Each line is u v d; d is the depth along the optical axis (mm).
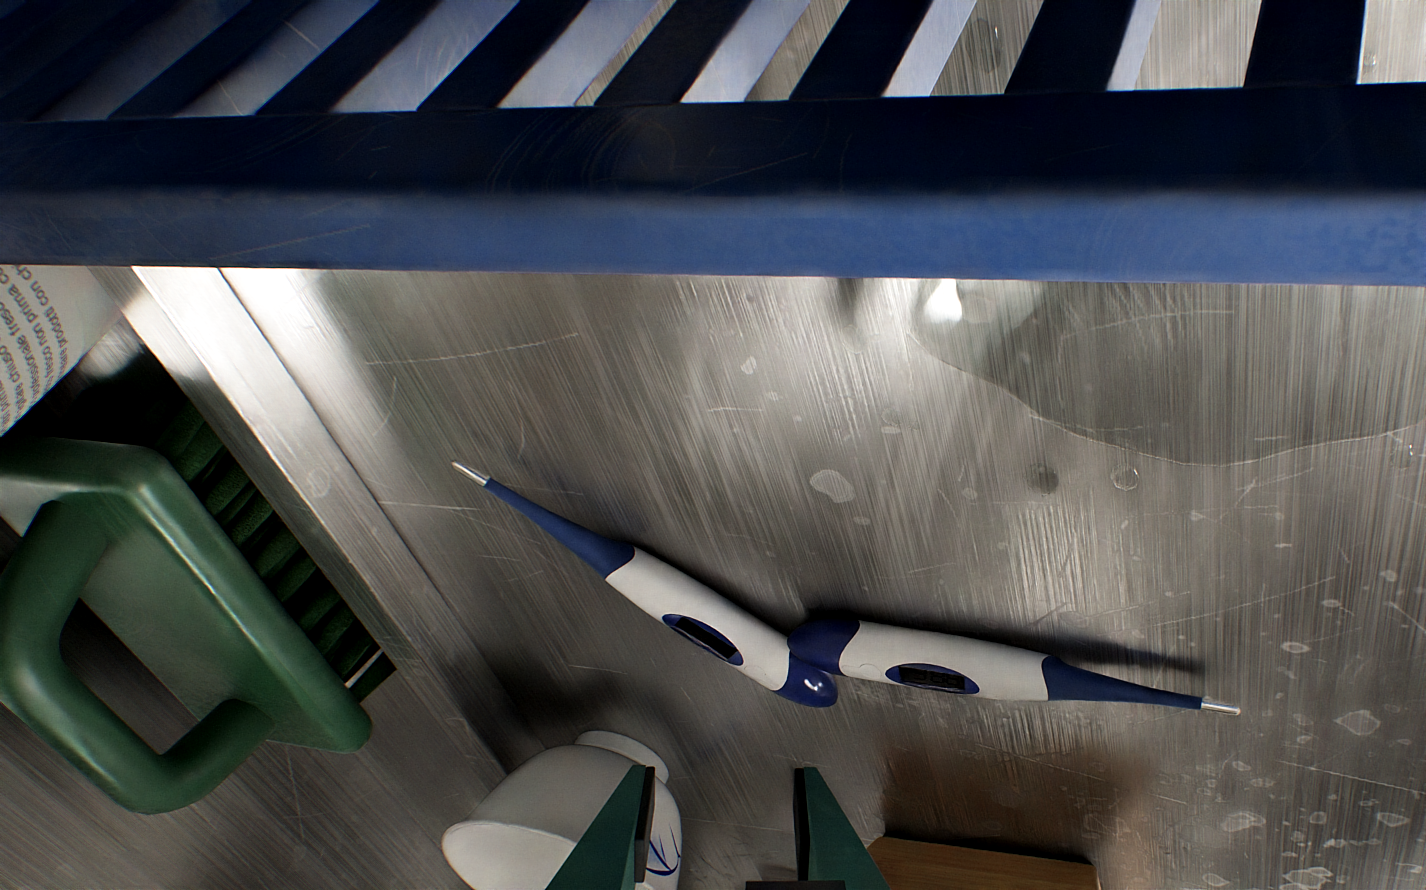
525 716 460
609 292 291
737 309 285
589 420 327
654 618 389
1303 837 388
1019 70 147
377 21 190
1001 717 381
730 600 369
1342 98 130
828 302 276
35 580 331
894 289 269
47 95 193
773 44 181
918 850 444
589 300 295
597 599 389
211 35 198
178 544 344
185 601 365
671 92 158
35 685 333
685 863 522
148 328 312
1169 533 303
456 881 596
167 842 442
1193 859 415
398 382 335
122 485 328
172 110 182
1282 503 287
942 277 140
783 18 184
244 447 341
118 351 356
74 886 410
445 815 549
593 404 322
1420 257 123
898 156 137
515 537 375
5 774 384
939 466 306
